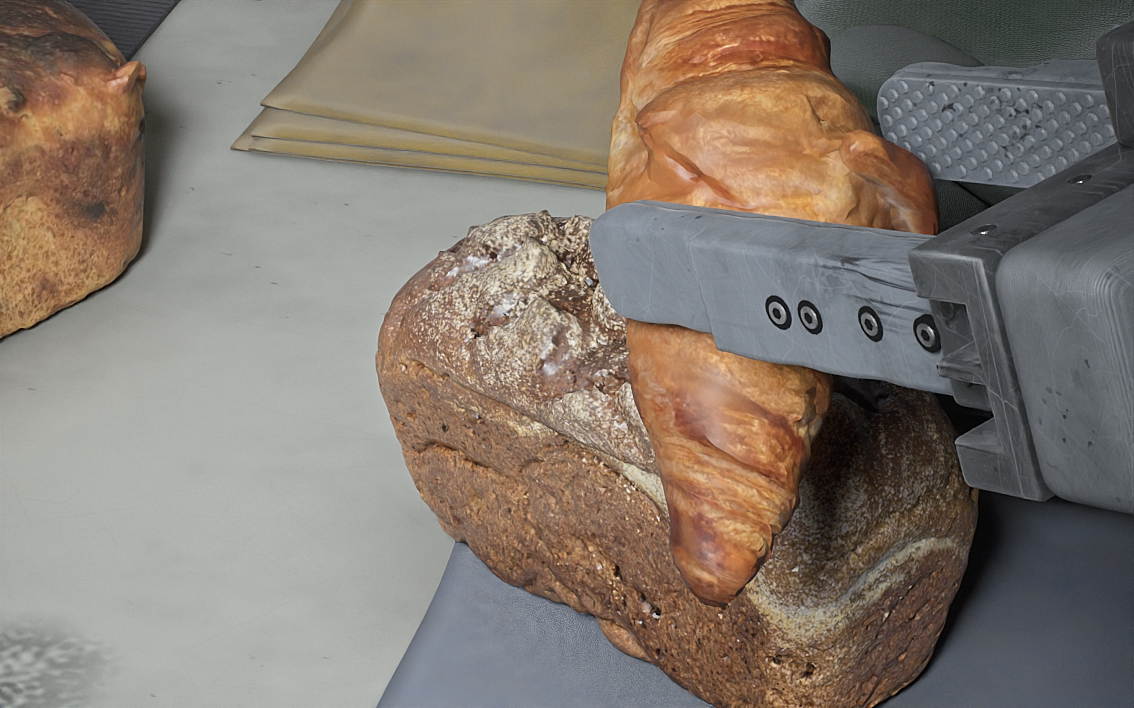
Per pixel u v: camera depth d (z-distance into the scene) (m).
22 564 0.963
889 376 0.632
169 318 1.074
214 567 0.959
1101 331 0.556
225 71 1.217
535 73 1.187
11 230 1.046
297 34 1.241
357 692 0.909
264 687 0.912
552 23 1.204
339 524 0.976
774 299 0.652
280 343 1.060
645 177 0.724
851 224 0.718
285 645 0.928
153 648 0.928
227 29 1.246
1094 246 0.561
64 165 1.046
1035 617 0.926
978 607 0.931
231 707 0.905
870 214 0.724
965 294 0.581
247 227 1.122
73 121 1.043
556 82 1.183
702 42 0.731
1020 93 0.708
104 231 1.069
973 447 0.597
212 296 1.085
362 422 1.021
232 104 1.196
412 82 1.191
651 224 0.690
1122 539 0.956
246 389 1.038
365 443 1.011
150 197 1.141
